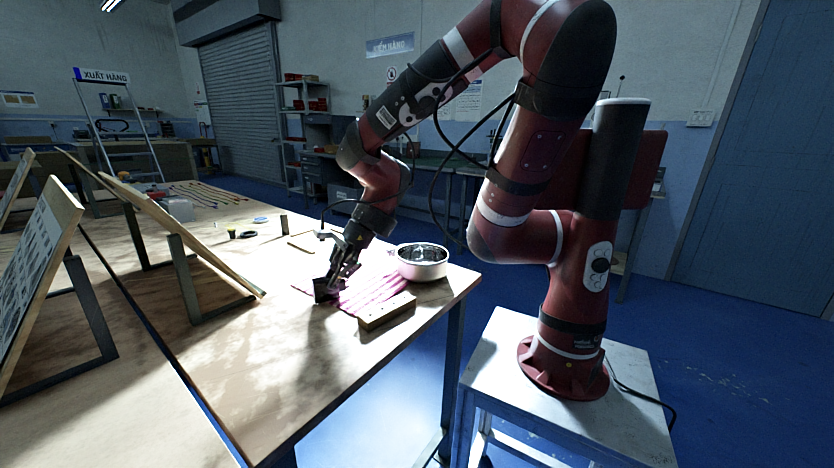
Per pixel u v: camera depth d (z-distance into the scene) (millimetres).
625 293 2352
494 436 1104
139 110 7053
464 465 757
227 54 5922
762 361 1681
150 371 534
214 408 467
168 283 823
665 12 2161
